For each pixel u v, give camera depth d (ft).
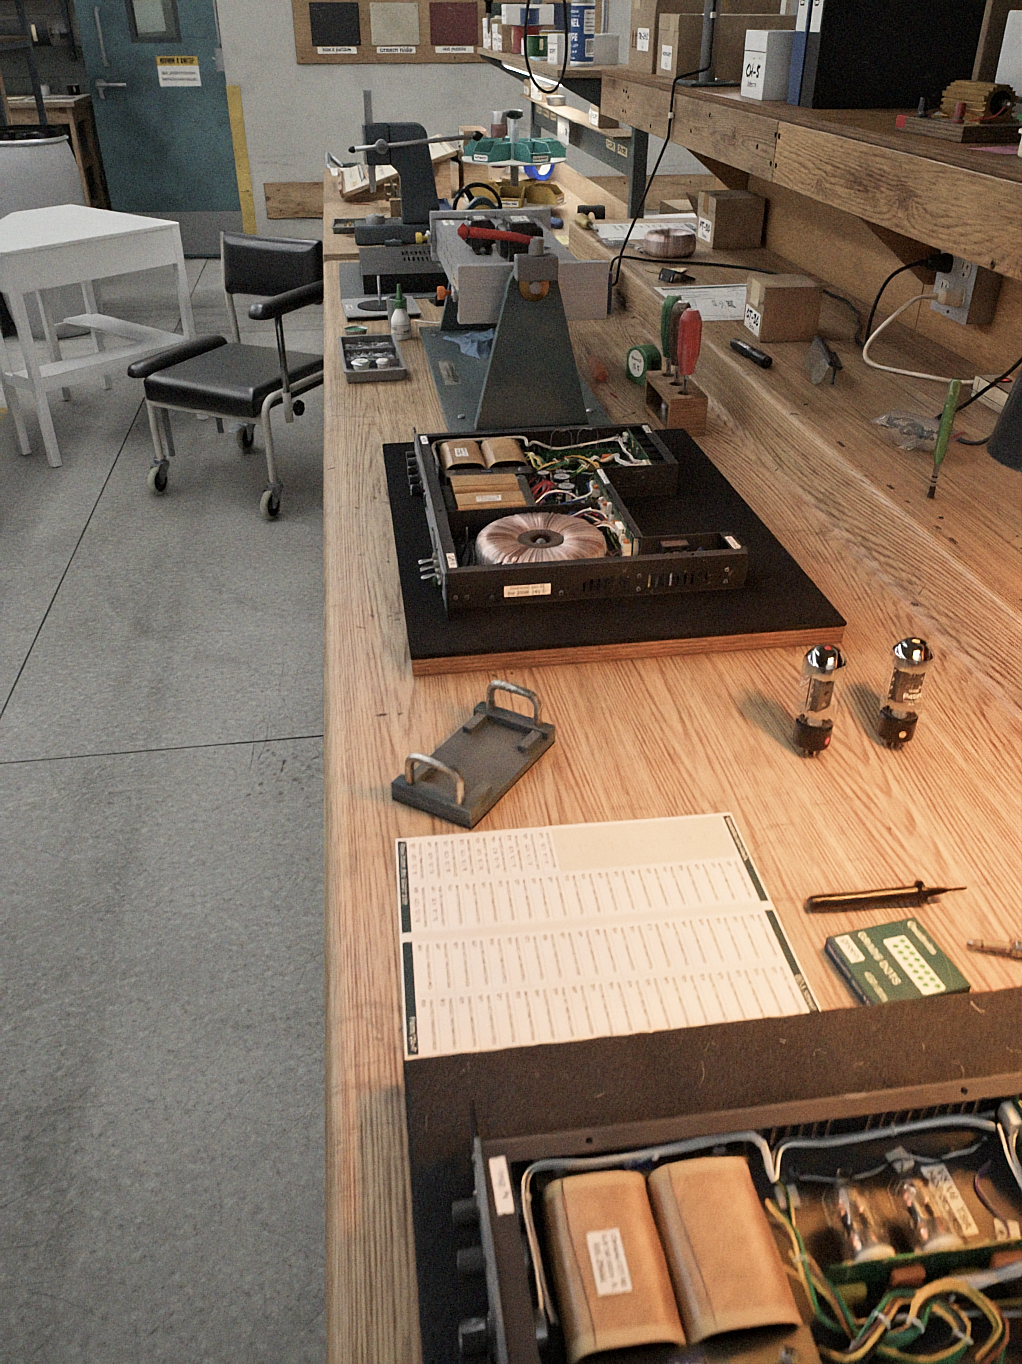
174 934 6.561
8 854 7.170
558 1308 1.727
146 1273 4.802
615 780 3.061
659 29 7.768
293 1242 4.928
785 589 3.866
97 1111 5.508
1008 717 3.332
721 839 2.841
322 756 8.113
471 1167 1.946
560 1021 2.331
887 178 4.333
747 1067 2.130
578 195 12.214
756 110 5.612
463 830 2.875
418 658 3.484
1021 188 3.483
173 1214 5.039
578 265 5.272
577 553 3.824
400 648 3.681
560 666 3.584
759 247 8.297
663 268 7.269
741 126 5.842
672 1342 1.621
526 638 3.565
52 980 6.247
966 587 3.571
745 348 5.693
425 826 2.888
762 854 2.796
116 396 15.502
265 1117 5.484
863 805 2.967
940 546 3.744
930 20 5.264
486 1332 1.602
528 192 11.115
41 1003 6.103
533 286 5.049
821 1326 1.703
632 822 2.895
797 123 5.128
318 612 10.022
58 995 6.153
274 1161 5.275
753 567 4.016
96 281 18.238
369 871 2.738
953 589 3.652
